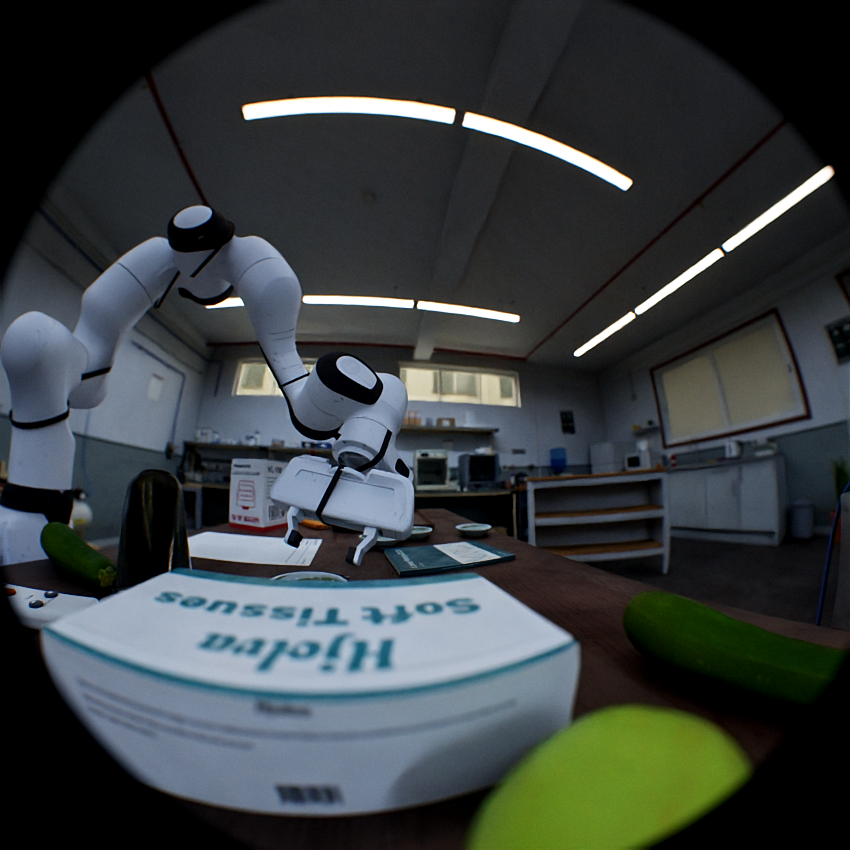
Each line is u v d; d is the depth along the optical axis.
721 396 2.388
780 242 1.089
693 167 0.924
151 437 2.166
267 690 0.052
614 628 0.174
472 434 3.985
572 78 0.655
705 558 1.647
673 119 0.678
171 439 2.539
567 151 0.991
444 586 0.161
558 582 0.306
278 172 1.187
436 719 0.061
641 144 0.924
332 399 0.372
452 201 1.539
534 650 0.083
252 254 0.340
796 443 1.431
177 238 0.246
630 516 1.801
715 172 0.875
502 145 1.060
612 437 4.402
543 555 0.441
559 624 0.201
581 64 0.563
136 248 0.233
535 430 4.232
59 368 0.150
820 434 1.168
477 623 0.110
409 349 4.003
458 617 0.117
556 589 0.284
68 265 0.752
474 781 0.055
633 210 1.452
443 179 1.426
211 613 0.086
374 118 0.959
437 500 3.678
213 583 0.118
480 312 2.719
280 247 1.868
